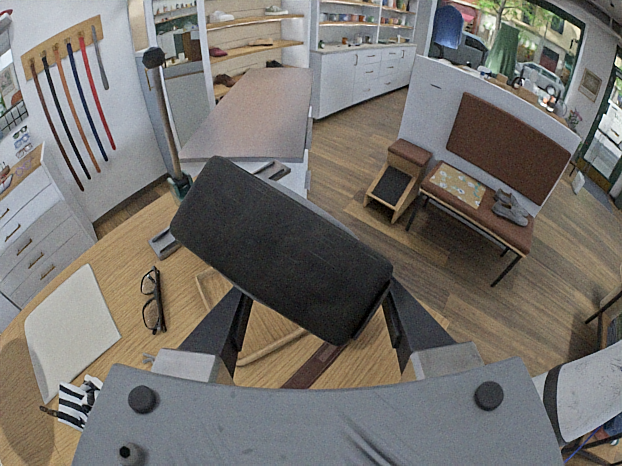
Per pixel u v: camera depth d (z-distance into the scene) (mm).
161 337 414
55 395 276
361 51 2630
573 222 2015
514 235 1239
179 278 501
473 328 1334
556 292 1450
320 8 2224
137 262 519
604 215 2189
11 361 275
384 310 91
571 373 169
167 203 646
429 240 1786
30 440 168
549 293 1451
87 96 1193
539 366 1096
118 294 461
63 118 1095
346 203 2004
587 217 2106
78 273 478
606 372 116
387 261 77
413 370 59
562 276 1546
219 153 837
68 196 1254
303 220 77
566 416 137
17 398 221
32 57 653
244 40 1902
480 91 1262
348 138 2671
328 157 2412
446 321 453
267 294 76
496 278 1566
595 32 1284
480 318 1374
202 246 78
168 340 412
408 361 64
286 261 77
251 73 1497
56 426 231
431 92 1510
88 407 258
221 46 1785
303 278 76
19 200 828
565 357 1087
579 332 1185
